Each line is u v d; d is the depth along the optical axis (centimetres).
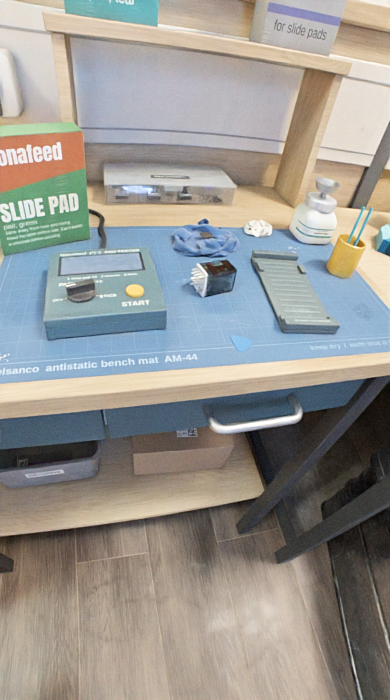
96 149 50.8
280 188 57.1
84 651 68.4
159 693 65.1
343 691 68.4
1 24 36.5
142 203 48.2
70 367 26.1
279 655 71.7
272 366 28.7
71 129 30.2
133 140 50.0
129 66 42.2
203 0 39.2
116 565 81.8
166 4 38.8
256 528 92.3
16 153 28.9
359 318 35.0
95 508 71.1
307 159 48.0
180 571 82.6
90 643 69.6
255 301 34.6
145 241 40.4
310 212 42.6
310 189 63.9
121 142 49.8
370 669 65.5
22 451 77.2
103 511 70.9
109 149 51.2
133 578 80.2
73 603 74.5
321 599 80.7
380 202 69.0
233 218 47.9
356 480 82.2
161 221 44.6
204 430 74.1
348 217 63.0
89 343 28.1
